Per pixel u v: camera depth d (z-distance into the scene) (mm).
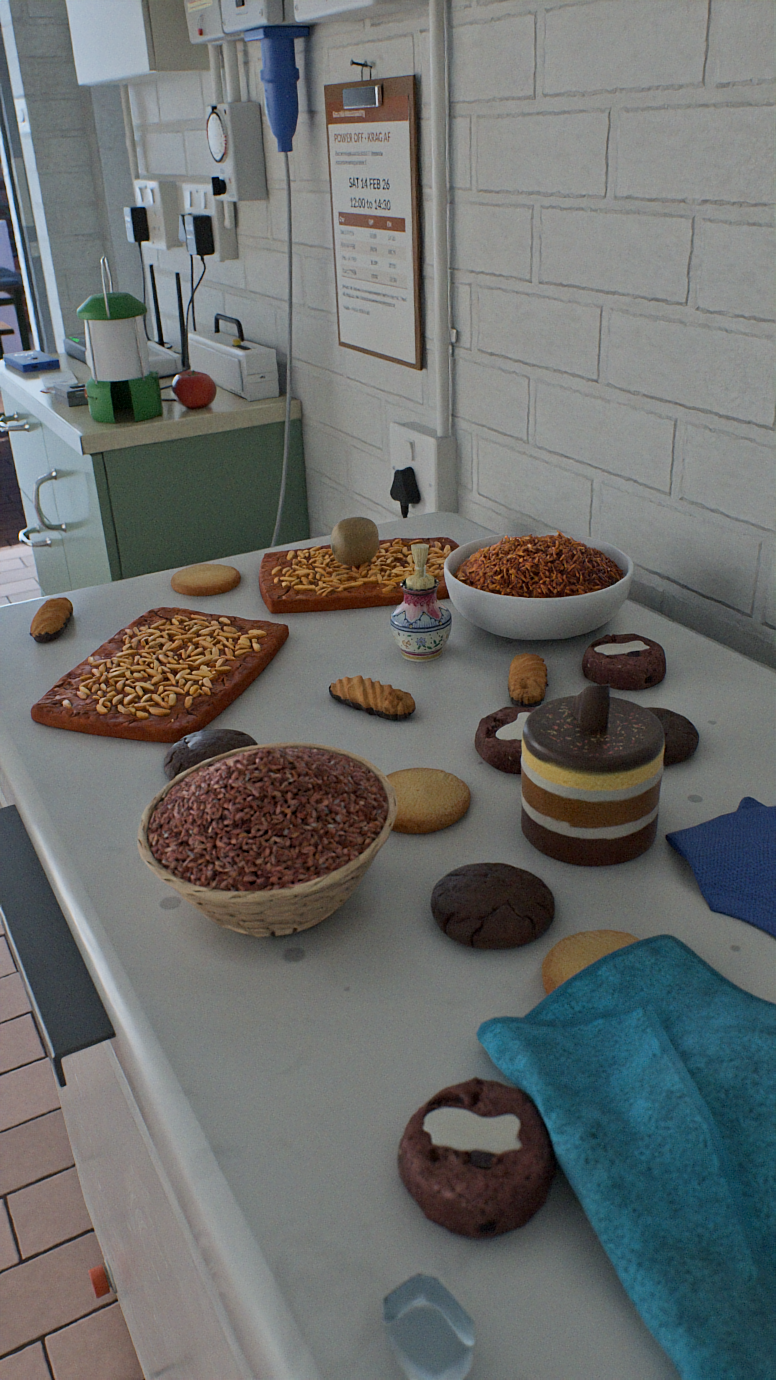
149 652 928
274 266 1699
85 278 3037
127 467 1648
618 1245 422
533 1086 482
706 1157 445
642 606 1008
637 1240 421
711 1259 419
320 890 576
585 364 1096
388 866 671
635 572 1109
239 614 1030
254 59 1580
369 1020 557
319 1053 539
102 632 1006
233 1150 490
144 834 614
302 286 1628
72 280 3023
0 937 1954
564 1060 505
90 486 1670
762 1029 505
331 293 1550
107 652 939
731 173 876
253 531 1789
